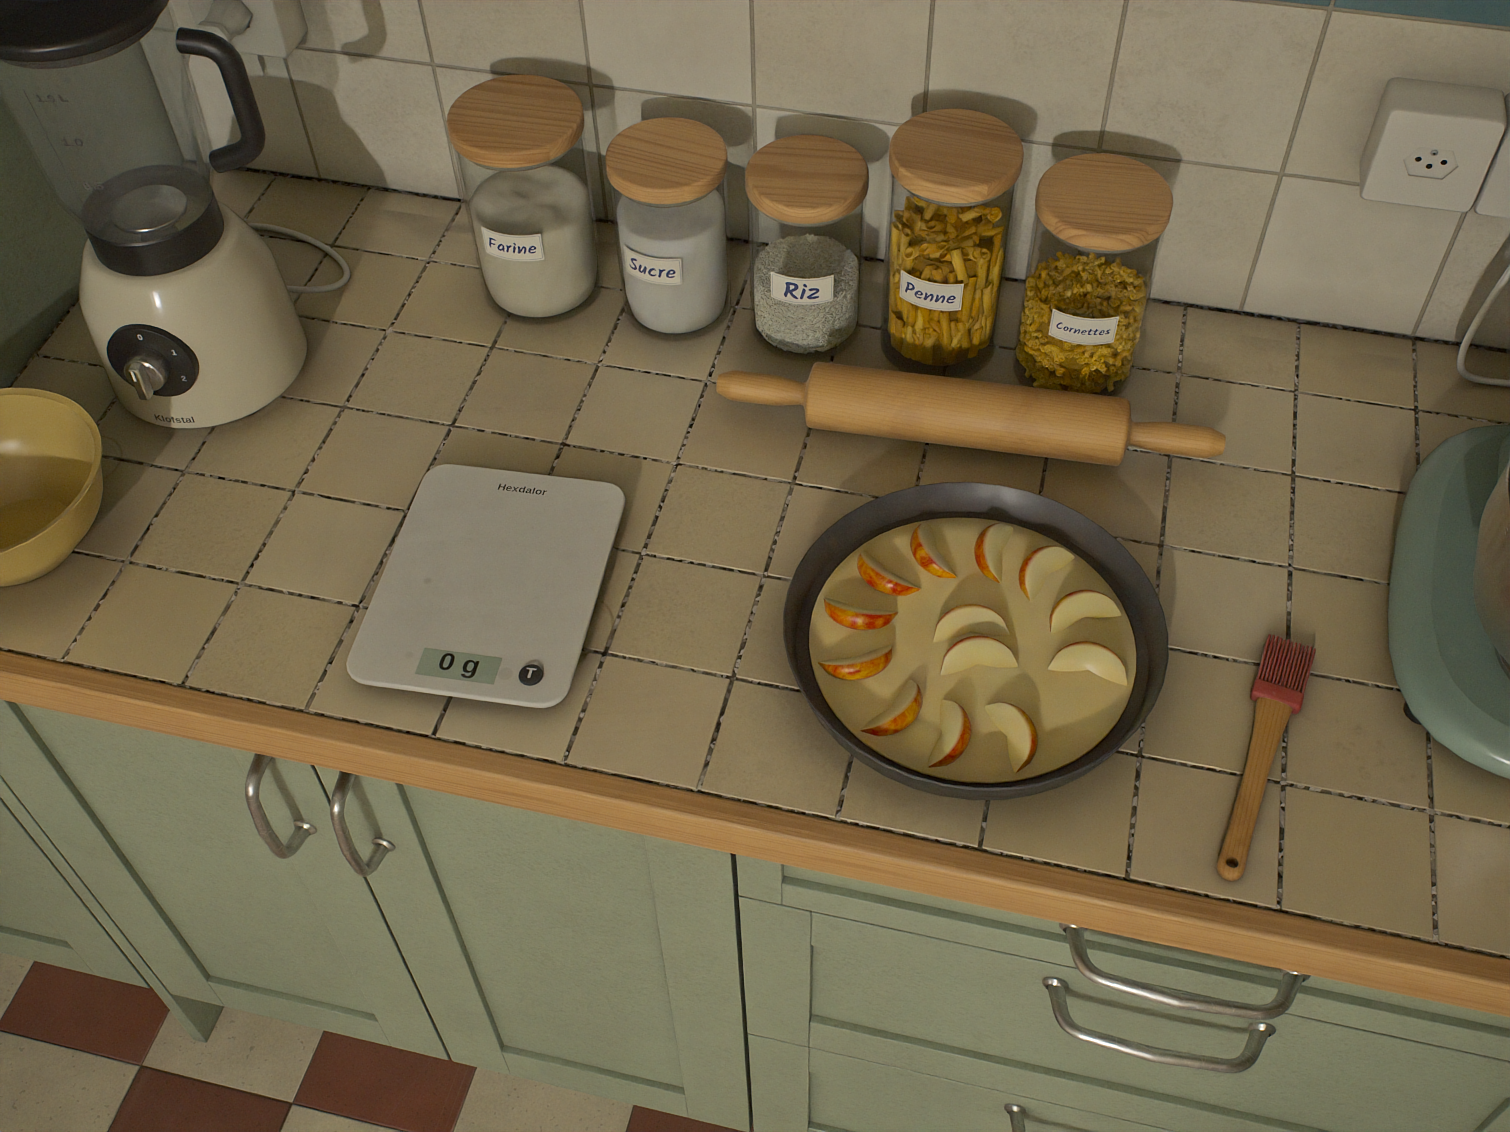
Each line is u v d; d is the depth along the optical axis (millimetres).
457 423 1305
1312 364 1335
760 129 1349
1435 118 1145
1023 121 1280
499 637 1138
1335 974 1012
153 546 1223
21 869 1570
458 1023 1613
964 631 1144
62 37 1028
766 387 1273
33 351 1373
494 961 1475
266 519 1240
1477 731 1057
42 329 1380
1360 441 1276
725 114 1345
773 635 1158
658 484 1257
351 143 1474
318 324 1388
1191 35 1186
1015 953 1183
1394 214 1263
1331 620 1159
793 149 1265
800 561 1203
